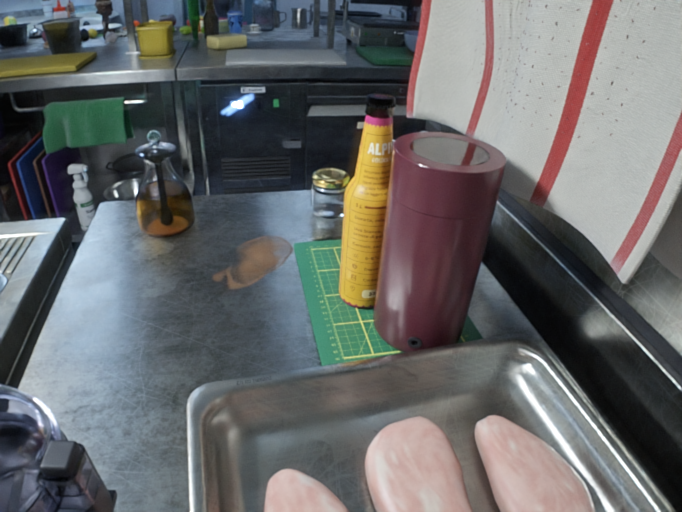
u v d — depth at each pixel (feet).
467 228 1.213
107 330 1.537
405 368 1.321
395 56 5.842
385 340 1.510
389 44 6.571
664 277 1.188
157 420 1.251
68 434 1.184
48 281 1.904
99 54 5.992
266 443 1.212
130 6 5.716
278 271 1.879
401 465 1.074
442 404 1.349
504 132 1.383
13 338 1.547
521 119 1.281
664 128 0.903
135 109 7.403
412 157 1.181
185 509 1.043
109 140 5.511
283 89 5.608
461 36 1.744
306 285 1.795
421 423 1.198
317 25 7.524
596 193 1.139
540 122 1.229
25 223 2.108
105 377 1.364
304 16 8.516
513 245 1.943
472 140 1.328
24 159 5.818
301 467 1.158
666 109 0.897
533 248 1.802
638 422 1.298
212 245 2.018
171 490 1.081
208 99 5.486
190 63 5.415
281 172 6.233
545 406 1.304
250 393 1.215
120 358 1.435
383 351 1.516
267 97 5.624
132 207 2.280
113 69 5.112
